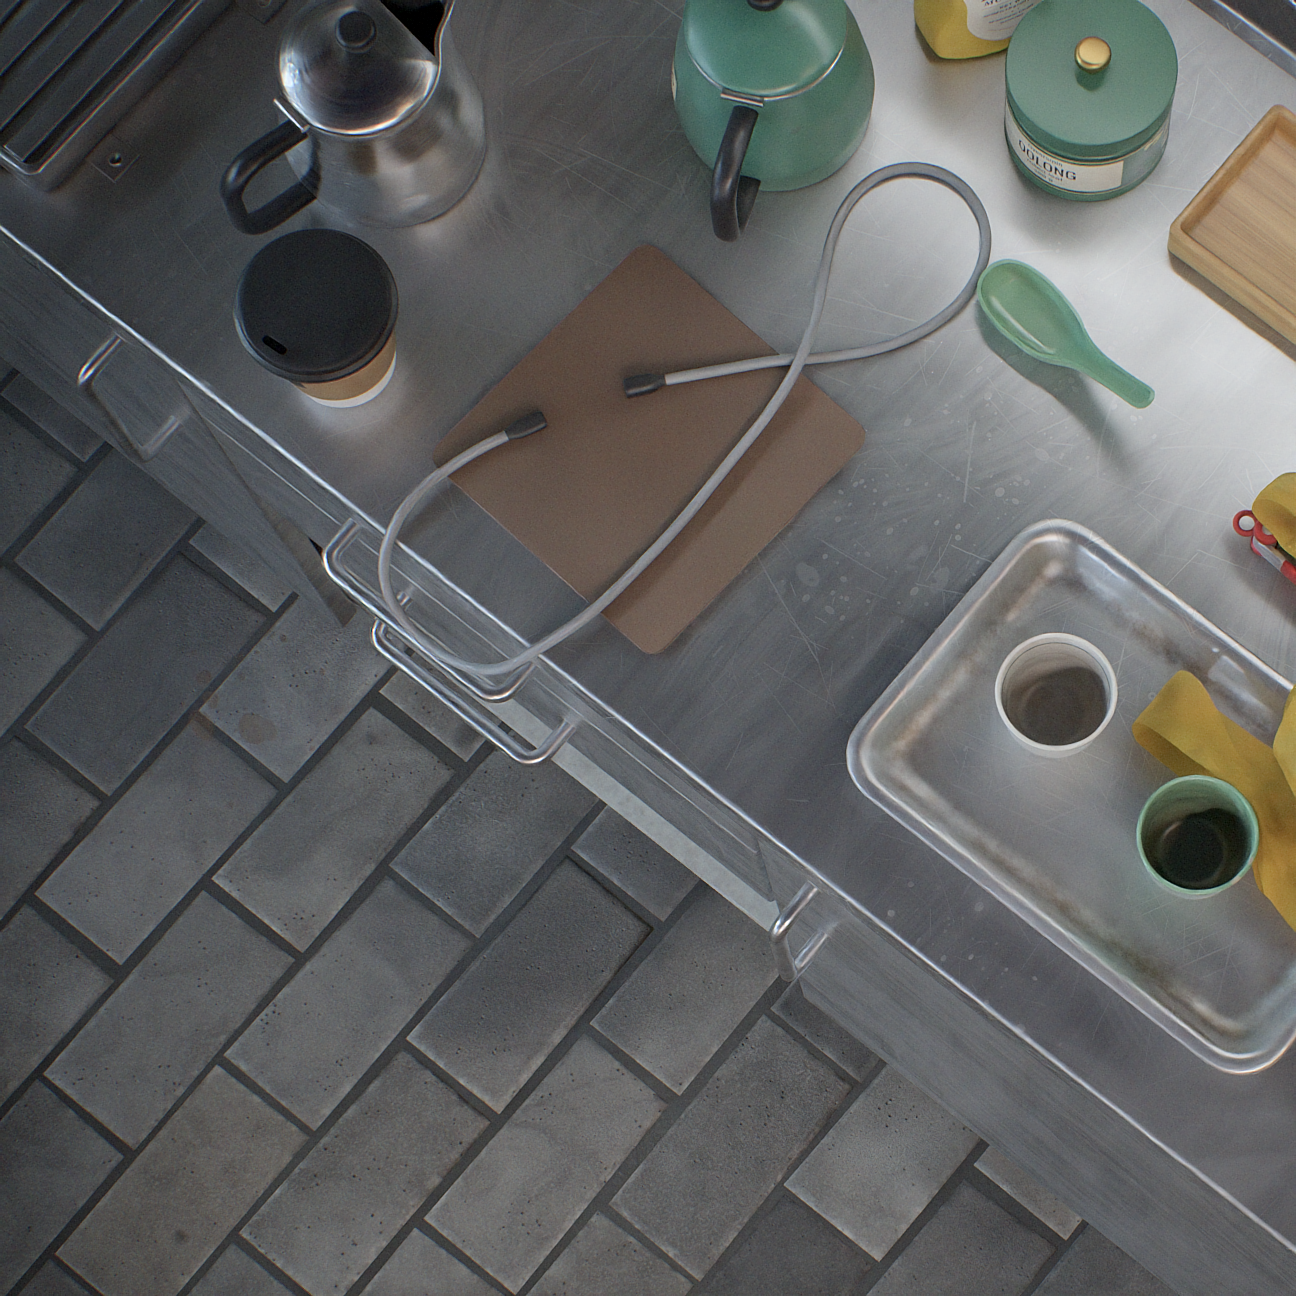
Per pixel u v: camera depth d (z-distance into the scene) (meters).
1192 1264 2.320
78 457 2.826
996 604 1.883
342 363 1.815
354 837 2.755
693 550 1.894
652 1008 2.728
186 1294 2.670
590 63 1.965
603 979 2.731
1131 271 1.942
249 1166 2.692
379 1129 2.700
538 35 1.968
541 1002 2.725
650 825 2.609
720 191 1.847
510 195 1.945
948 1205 2.697
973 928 1.853
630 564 1.891
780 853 1.880
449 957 2.734
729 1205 2.692
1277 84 1.971
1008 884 1.838
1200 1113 1.832
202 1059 2.711
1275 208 1.947
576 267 1.936
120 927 2.734
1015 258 1.943
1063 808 1.868
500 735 2.159
